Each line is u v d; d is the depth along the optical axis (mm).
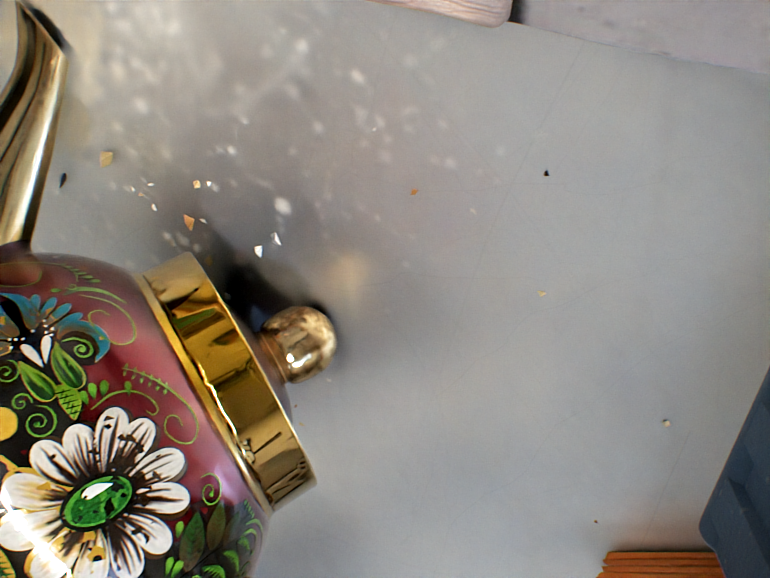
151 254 373
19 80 320
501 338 322
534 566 375
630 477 330
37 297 291
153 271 325
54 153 367
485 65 273
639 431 318
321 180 319
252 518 308
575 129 272
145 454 279
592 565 361
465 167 294
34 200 323
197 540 287
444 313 327
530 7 245
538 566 374
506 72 272
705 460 313
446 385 344
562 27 245
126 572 276
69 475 269
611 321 300
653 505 333
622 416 318
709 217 269
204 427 294
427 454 367
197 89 321
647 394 309
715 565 326
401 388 354
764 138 251
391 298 334
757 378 289
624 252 286
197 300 309
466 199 299
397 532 399
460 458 361
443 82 282
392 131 298
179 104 328
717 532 73
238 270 358
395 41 281
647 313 293
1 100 320
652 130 262
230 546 299
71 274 304
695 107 254
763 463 68
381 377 356
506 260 305
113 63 331
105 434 275
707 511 75
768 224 263
